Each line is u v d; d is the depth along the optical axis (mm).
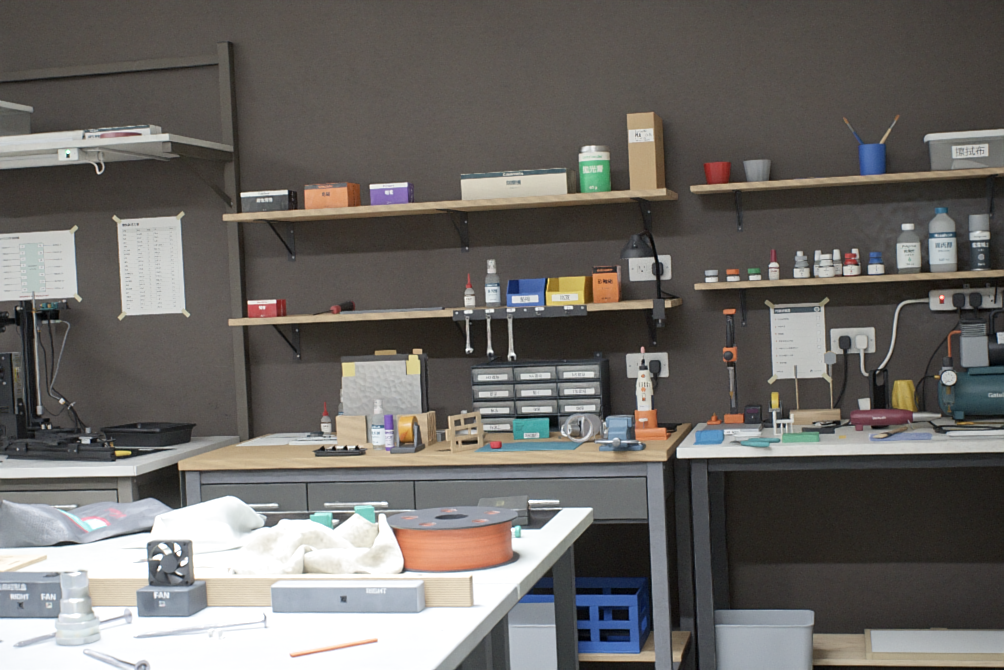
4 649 1841
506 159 4443
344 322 4575
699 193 4288
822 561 4295
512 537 2464
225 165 4587
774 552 4324
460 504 3849
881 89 4202
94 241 4743
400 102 4506
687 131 4324
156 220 4692
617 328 4394
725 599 4280
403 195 4229
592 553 4440
